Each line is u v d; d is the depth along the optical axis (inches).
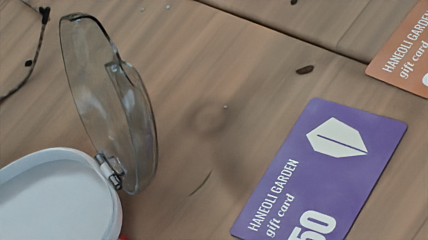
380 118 23.01
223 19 25.81
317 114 23.52
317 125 23.36
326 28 24.79
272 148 23.40
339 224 21.90
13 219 24.06
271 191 22.77
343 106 23.44
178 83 25.12
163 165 23.96
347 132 23.05
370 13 24.68
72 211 23.75
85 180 24.14
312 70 24.25
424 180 21.95
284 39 24.96
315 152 23.00
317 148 23.04
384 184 22.15
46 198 24.14
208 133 24.09
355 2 24.97
